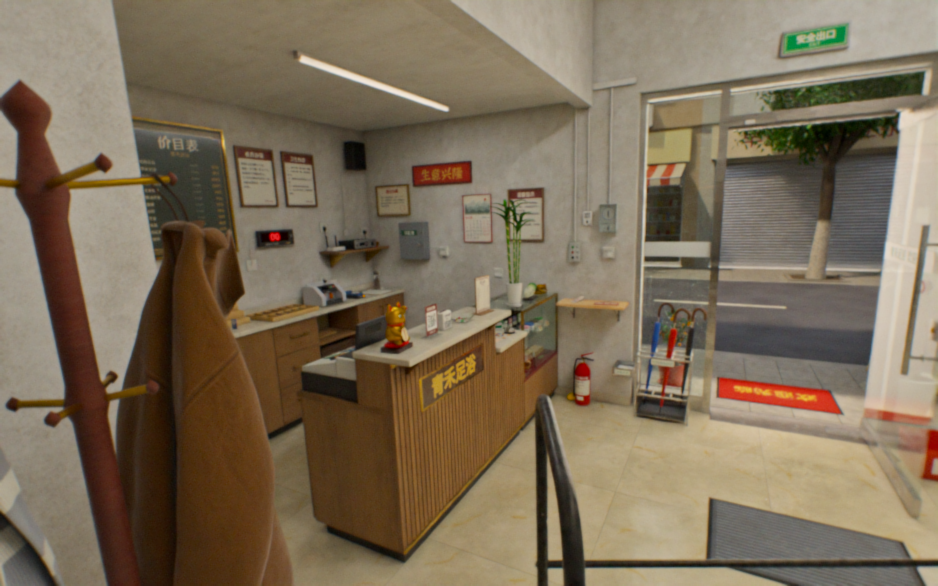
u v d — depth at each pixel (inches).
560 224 152.42
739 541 89.40
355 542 92.43
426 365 87.40
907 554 84.98
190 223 26.82
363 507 87.63
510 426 126.20
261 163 143.53
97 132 30.69
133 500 27.68
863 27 109.65
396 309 79.92
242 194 138.08
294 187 155.08
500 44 86.16
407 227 176.61
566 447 127.36
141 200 33.24
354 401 84.45
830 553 85.56
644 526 94.82
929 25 104.51
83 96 29.91
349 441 86.05
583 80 130.82
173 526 27.87
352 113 150.34
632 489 107.41
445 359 93.47
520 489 108.80
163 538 27.47
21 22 27.11
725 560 43.74
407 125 172.47
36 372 28.63
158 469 27.04
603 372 154.93
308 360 145.32
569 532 23.46
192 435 26.26
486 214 163.73
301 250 159.71
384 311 177.21
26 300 28.02
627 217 142.27
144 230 33.53
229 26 79.96
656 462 118.43
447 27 83.41
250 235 142.07
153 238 117.46
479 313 107.95
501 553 88.60
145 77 106.41
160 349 26.87
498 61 103.14
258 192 143.19
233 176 136.04
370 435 83.19
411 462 85.02
